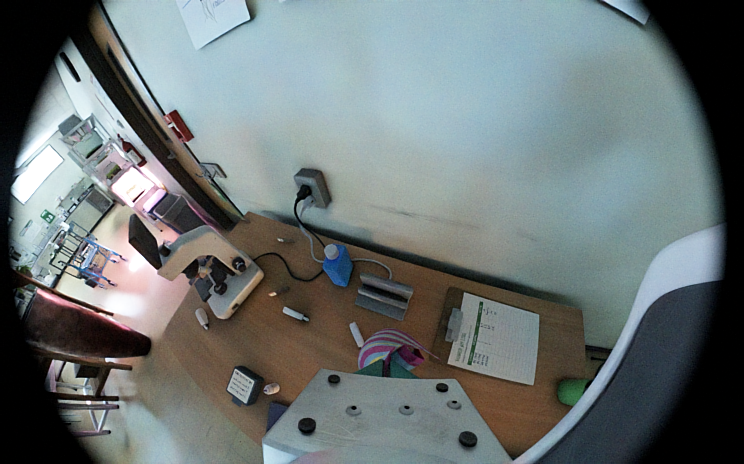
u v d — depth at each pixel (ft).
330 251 1.391
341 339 1.497
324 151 1.281
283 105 1.040
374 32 0.564
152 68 0.903
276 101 1.026
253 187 2.204
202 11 0.486
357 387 0.225
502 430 0.866
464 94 0.658
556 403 0.862
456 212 1.273
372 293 1.593
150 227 6.711
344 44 0.640
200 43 0.670
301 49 0.700
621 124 0.357
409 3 0.428
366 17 0.516
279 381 1.278
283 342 1.493
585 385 0.703
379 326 1.543
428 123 0.848
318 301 1.723
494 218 1.157
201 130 1.555
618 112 0.338
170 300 4.232
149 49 0.716
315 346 1.468
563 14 0.233
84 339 1.392
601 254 0.867
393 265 1.891
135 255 5.610
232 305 1.600
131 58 0.784
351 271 1.863
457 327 1.421
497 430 0.877
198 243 1.236
